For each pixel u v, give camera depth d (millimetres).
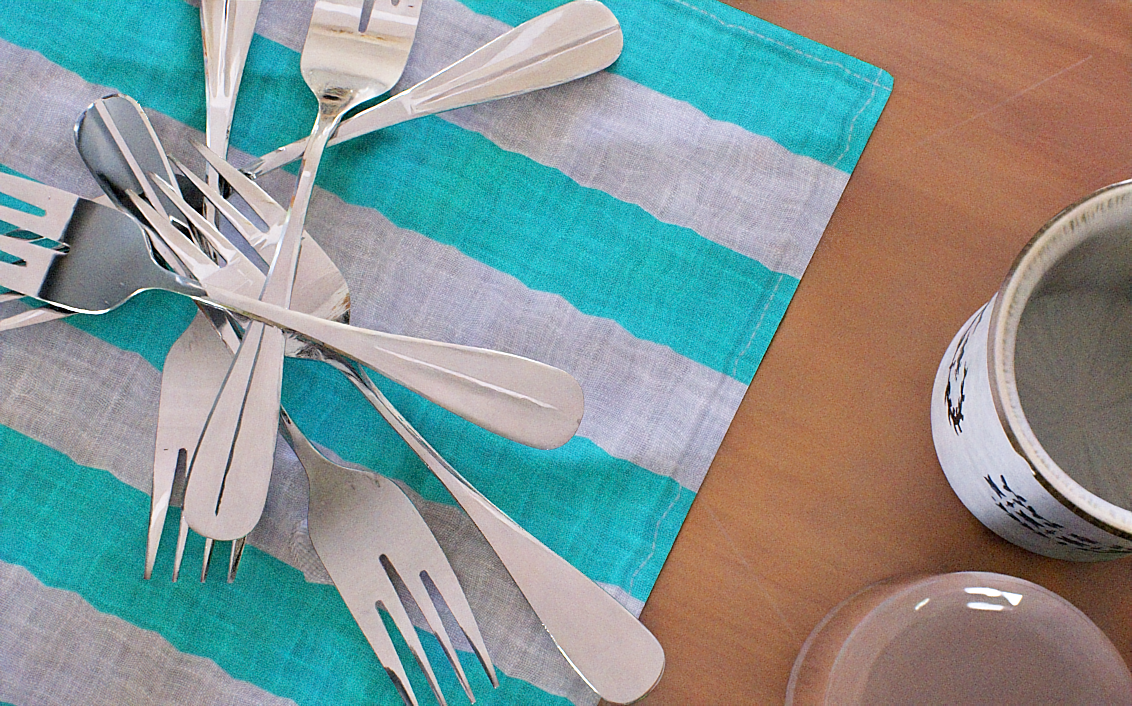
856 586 424
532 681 424
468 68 443
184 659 431
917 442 429
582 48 447
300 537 432
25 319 438
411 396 438
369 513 427
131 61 458
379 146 450
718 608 425
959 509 425
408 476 435
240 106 454
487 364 411
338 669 428
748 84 446
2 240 438
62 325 447
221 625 431
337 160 450
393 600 425
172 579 420
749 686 421
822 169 441
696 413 432
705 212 441
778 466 430
